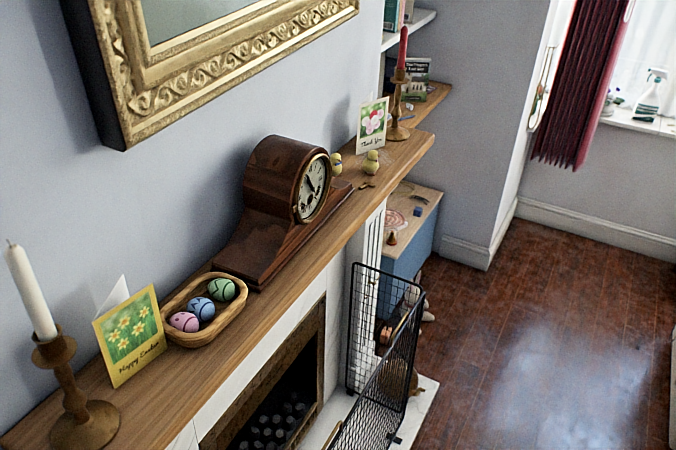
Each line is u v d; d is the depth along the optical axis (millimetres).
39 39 649
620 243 3039
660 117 2760
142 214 899
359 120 1435
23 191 692
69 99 711
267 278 1040
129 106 753
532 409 2155
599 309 2635
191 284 988
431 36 2356
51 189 728
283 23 1045
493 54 2269
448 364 2325
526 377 2283
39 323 644
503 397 2196
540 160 2853
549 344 2438
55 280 780
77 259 805
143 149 856
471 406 2156
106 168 801
